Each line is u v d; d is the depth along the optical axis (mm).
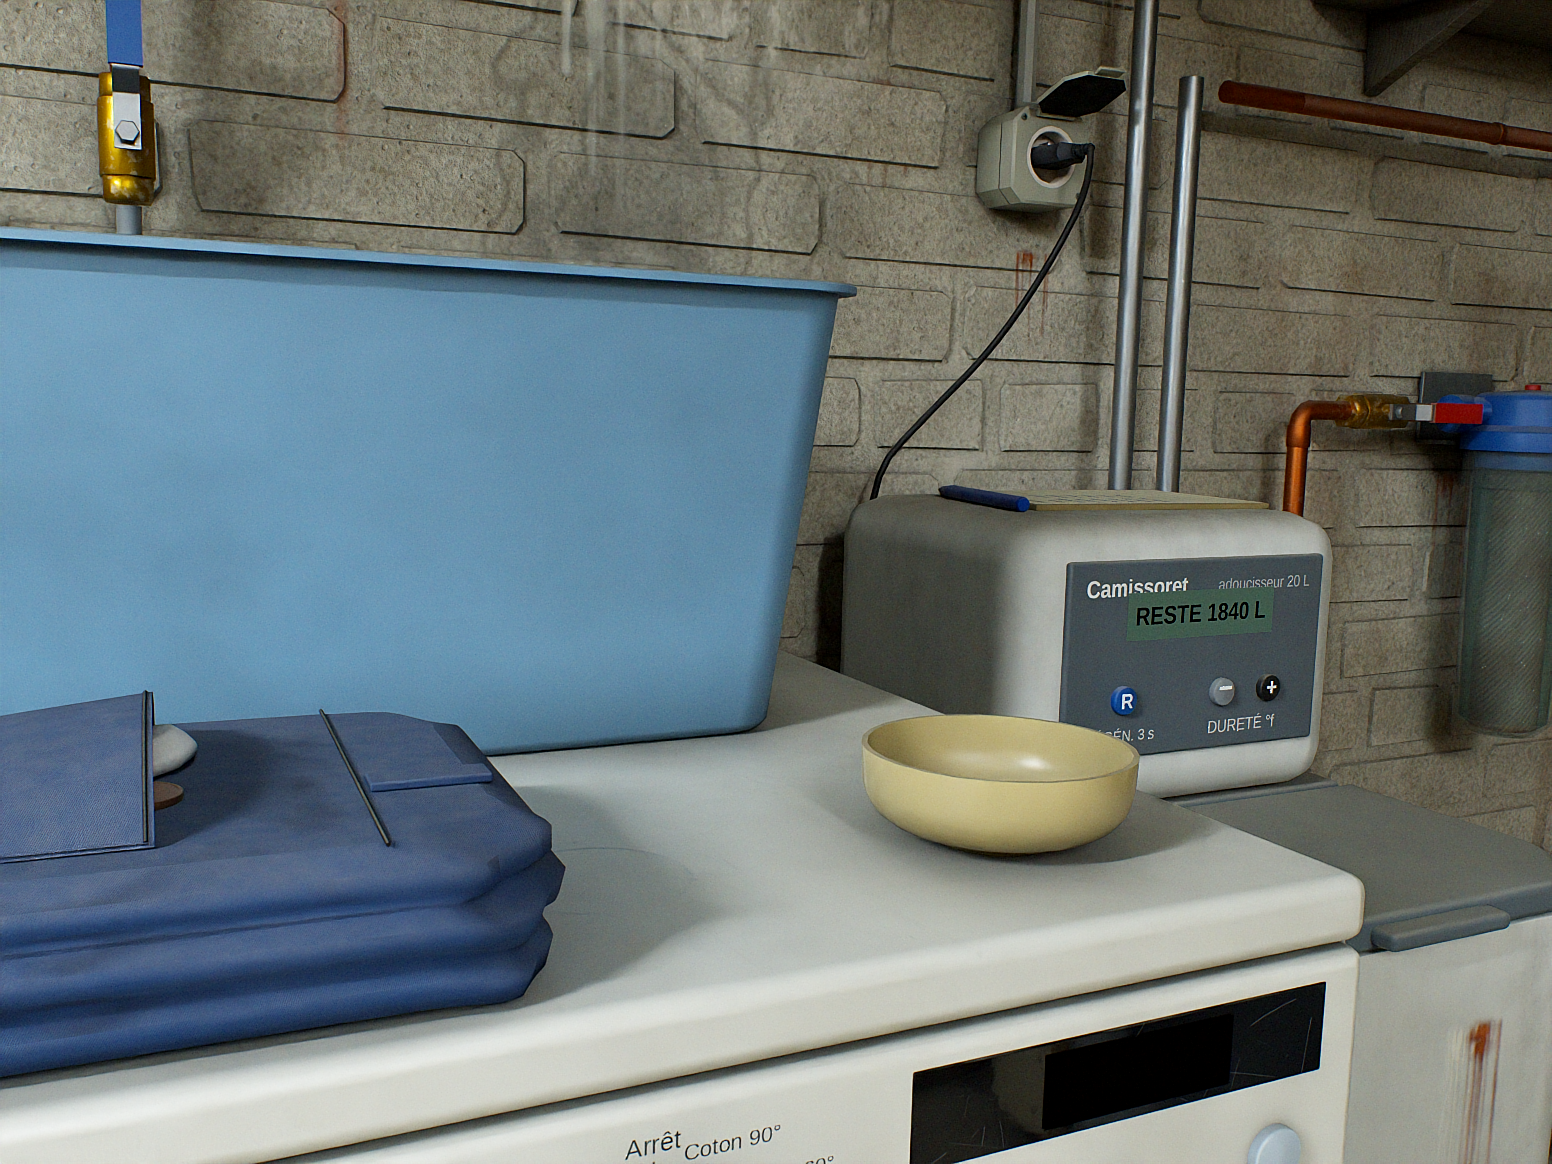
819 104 1048
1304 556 914
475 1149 347
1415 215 1335
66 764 351
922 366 1120
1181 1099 450
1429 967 743
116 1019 317
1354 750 1397
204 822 359
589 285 572
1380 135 1304
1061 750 542
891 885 457
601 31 967
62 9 827
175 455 519
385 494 556
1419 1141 759
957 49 1094
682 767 596
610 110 978
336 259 522
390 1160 338
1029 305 1154
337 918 336
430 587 572
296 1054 331
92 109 839
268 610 546
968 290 1130
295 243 900
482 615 585
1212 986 452
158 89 857
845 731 668
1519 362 1431
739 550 630
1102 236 1177
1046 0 1128
